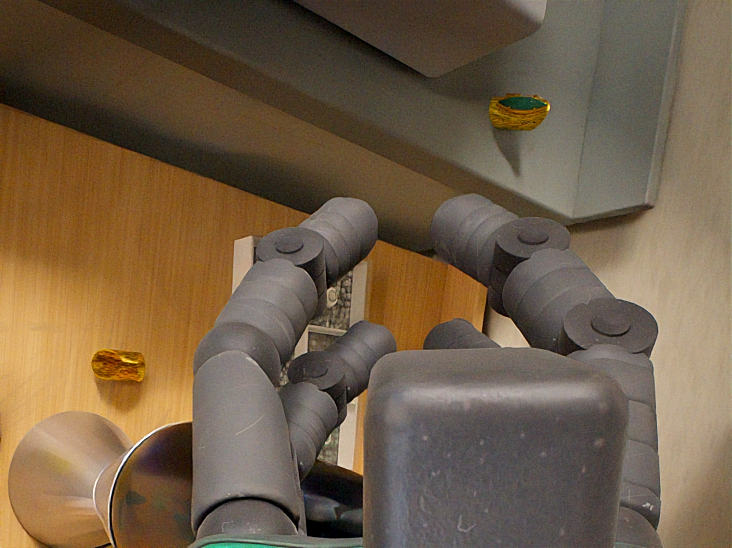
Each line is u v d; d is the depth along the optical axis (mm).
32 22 392
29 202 463
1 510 483
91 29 393
